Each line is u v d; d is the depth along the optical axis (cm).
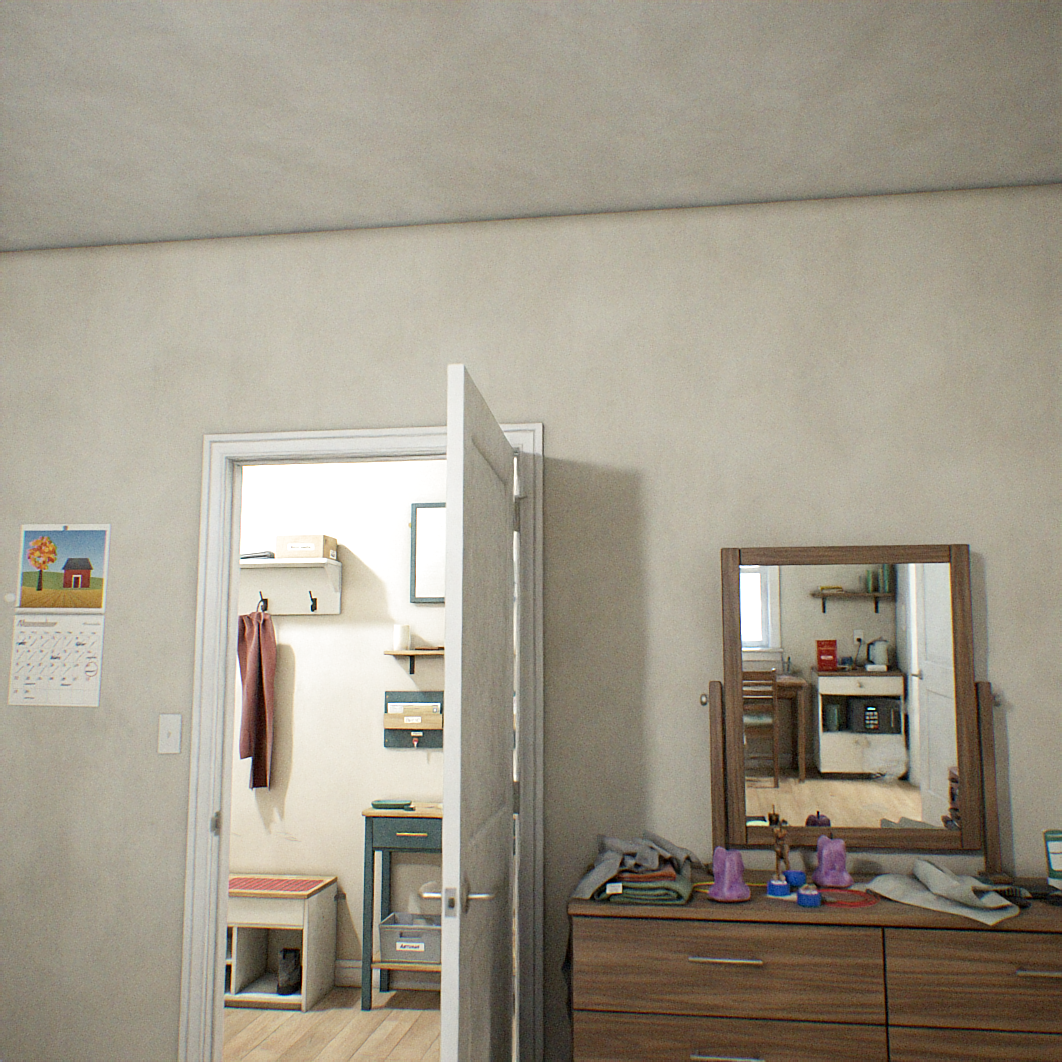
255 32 226.1
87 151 278.3
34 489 333.3
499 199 306.9
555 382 311.9
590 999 240.5
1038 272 294.8
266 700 481.4
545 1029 288.6
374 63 237.7
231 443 323.8
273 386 325.5
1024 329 293.4
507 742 287.6
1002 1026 226.9
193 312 332.9
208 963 305.2
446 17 220.9
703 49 232.3
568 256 316.4
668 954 239.2
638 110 257.8
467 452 224.8
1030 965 227.6
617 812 293.2
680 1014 238.2
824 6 217.2
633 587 300.6
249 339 328.8
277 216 318.4
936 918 230.7
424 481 493.0
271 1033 407.9
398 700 480.1
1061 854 260.1
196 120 262.5
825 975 233.6
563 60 236.5
